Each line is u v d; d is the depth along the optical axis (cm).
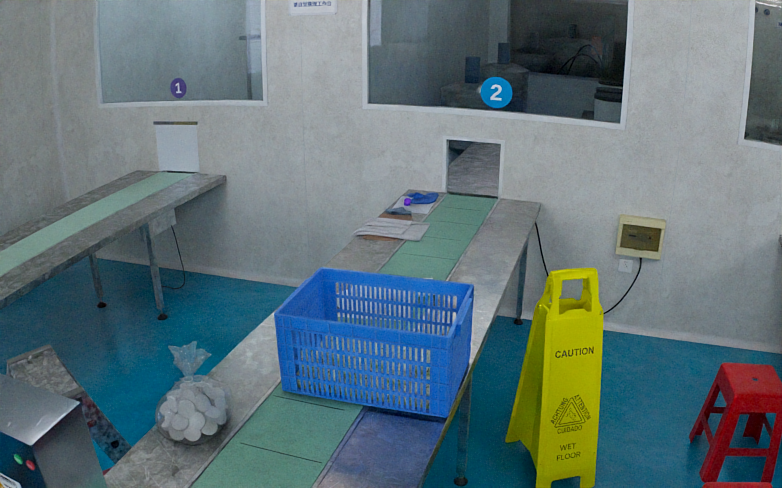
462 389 210.1
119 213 365.8
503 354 378.0
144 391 333.0
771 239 355.7
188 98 638.7
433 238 329.2
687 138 347.9
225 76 697.7
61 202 487.0
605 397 338.1
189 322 405.6
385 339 186.2
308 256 448.6
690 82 334.4
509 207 377.4
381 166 407.0
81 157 471.1
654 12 324.1
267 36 390.6
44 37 424.1
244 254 463.0
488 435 309.1
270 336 236.2
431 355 184.1
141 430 302.0
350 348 190.3
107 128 452.8
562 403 258.8
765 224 353.4
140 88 560.7
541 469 265.6
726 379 271.8
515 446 301.5
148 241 385.8
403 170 404.1
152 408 319.5
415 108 384.9
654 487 272.8
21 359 213.7
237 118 420.1
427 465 174.3
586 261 395.4
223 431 184.2
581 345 254.2
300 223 439.7
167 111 432.5
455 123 382.8
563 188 381.0
